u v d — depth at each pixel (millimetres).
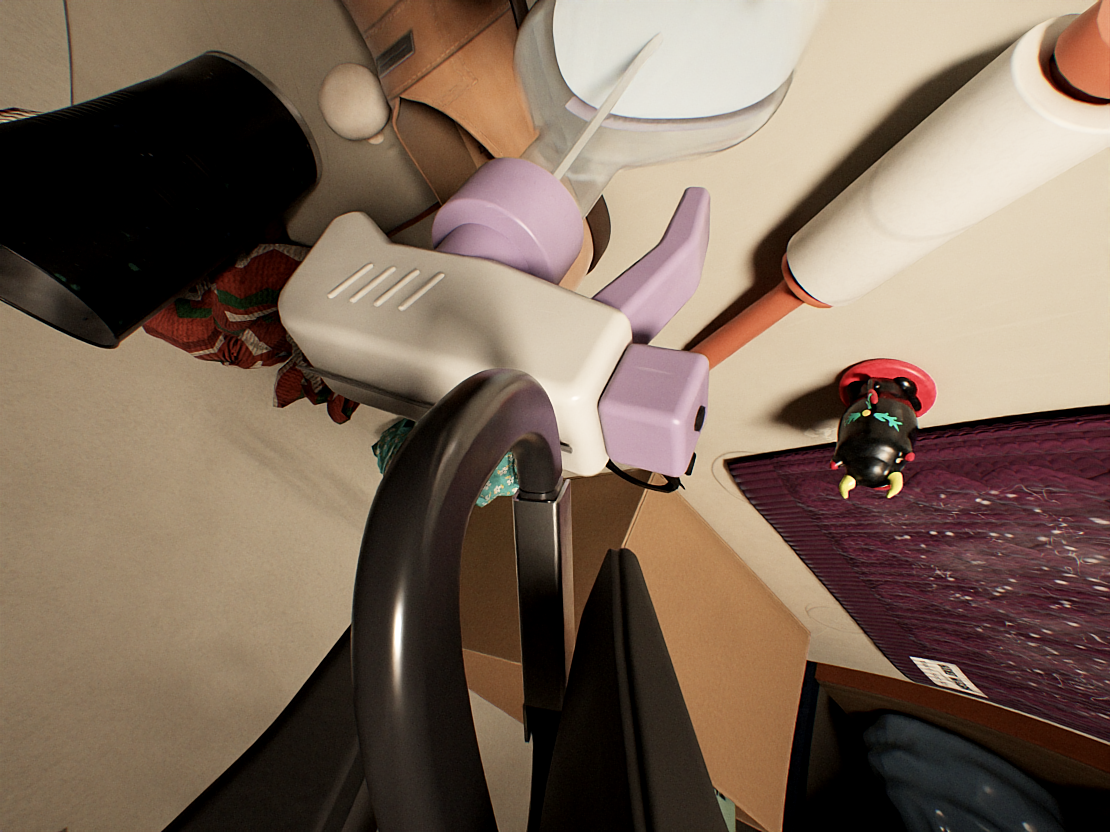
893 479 330
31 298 390
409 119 316
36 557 618
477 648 570
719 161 315
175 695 672
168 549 682
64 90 698
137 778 652
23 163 328
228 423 741
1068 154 219
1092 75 210
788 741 641
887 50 254
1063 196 273
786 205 318
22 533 614
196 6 396
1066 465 359
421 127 324
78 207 330
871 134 276
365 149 420
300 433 800
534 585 63
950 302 322
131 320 360
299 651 762
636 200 356
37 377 635
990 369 343
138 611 659
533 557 62
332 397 554
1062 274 295
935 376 361
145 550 668
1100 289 296
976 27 244
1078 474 360
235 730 705
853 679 1447
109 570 647
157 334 557
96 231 333
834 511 483
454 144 344
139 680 655
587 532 577
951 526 438
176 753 670
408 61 277
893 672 698
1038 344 323
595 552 547
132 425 675
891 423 338
